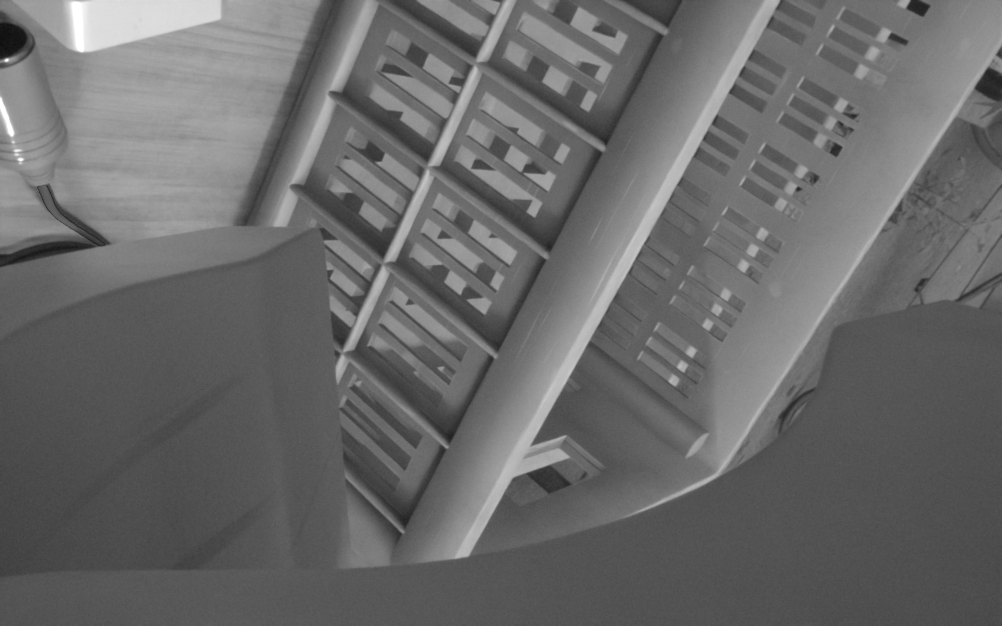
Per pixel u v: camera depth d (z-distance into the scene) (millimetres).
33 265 96
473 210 397
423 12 403
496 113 540
